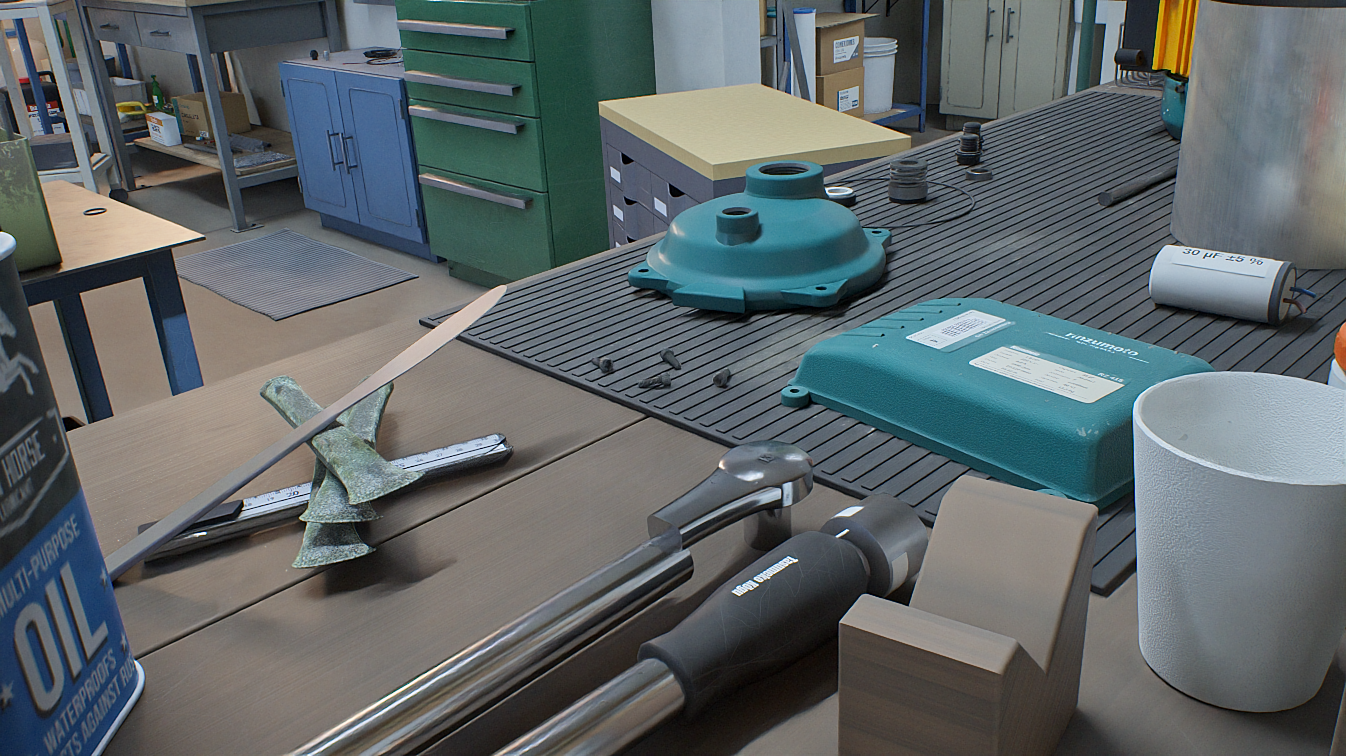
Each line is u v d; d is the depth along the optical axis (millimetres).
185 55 5594
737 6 3086
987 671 277
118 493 545
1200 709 368
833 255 716
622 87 3227
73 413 2865
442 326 544
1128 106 1202
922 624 295
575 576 458
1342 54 669
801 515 491
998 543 341
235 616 446
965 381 516
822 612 389
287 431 597
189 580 471
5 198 1469
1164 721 364
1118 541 451
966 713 285
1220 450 394
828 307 707
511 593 450
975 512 347
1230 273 640
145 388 2988
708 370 627
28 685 342
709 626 372
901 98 5864
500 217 3307
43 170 4514
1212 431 392
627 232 2199
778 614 378
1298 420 381
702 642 367
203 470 562
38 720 346
